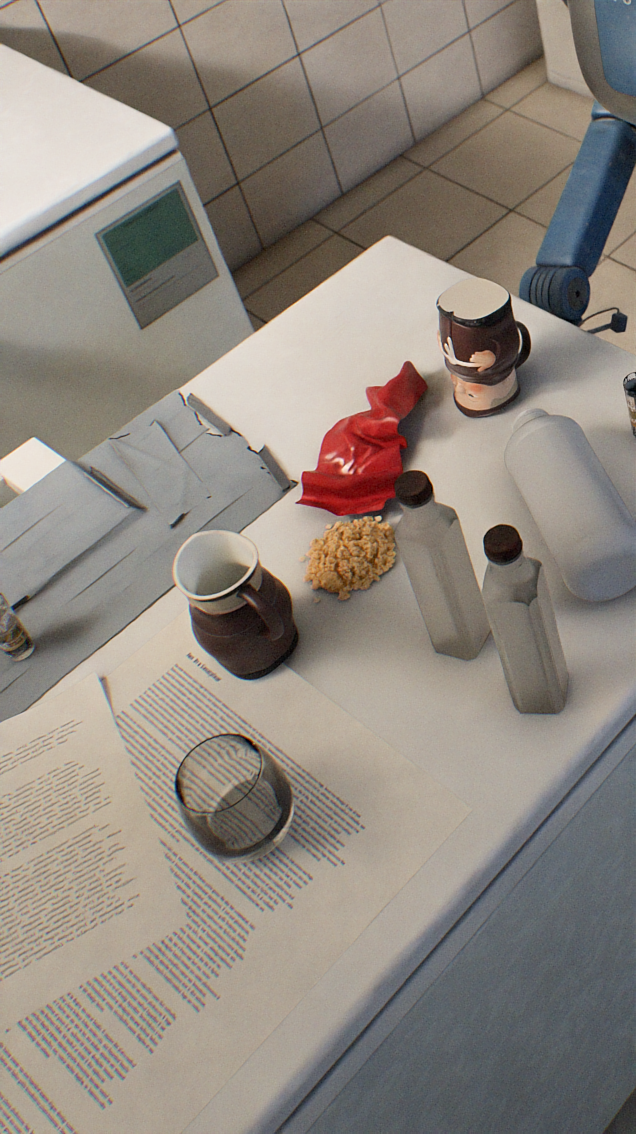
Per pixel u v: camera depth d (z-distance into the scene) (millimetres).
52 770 1170
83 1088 976
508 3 3404
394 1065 1085
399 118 3258
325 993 1010
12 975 1041
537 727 1159
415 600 1269
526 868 1139
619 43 1560
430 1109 1180
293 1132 994
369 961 1025
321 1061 983
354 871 1078
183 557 1163
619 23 1539
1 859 1113
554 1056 1382
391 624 1251
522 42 3508
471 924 1097
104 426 2037
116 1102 967
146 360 2051
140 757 1172
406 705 1186
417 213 3133
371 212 3152
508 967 1192
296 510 1365
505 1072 1289
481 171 3233
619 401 1436
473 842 1087
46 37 2450
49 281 1859
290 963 1029
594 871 1264
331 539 1315
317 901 1063
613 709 1166
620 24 1540
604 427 1410
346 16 2996
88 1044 998
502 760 1139
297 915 1056
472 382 1401
